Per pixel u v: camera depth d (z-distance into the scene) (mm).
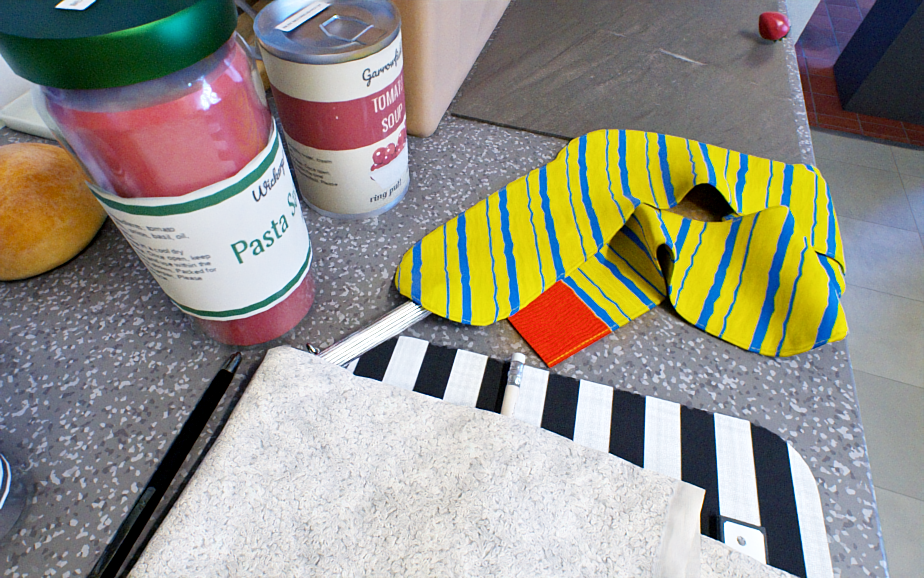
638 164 352
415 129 369
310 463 207
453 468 202
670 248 265
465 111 391
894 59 1794
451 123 387
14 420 239
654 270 284
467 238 308
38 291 286
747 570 187
